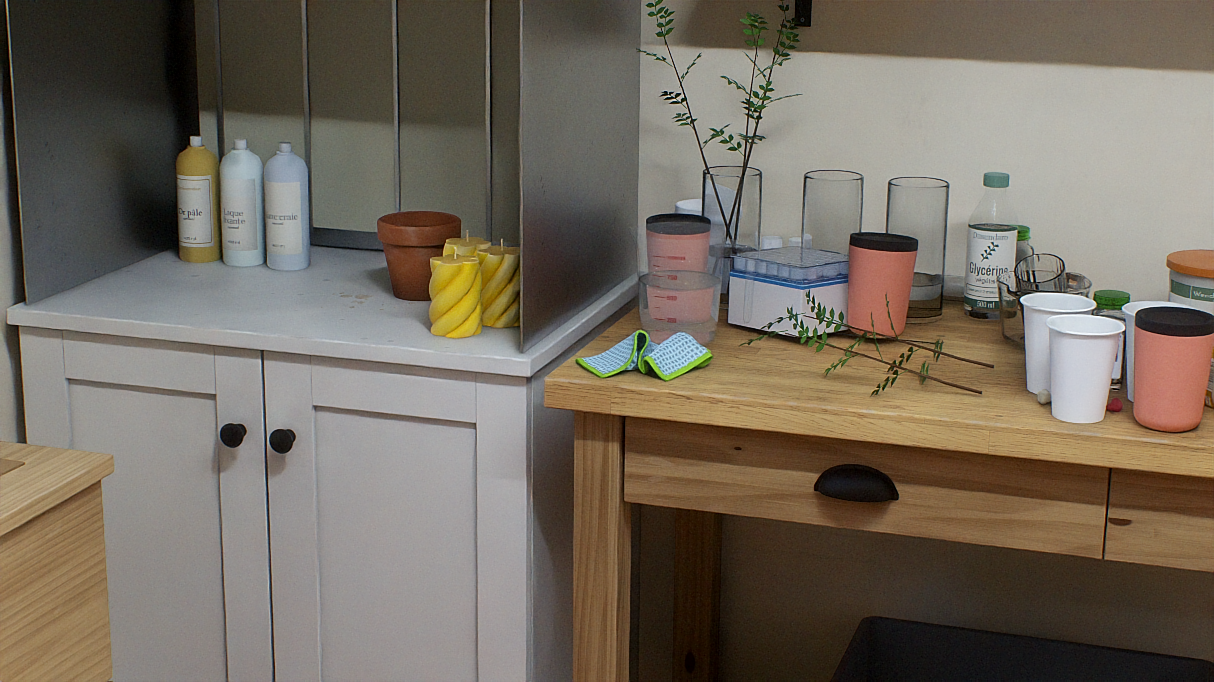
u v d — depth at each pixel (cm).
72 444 280.0
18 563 206.6
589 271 278.5
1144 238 277.5
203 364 269.2
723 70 290.4
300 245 299.0
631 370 248.4
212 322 269.0
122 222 298.3
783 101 288.7
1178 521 228.7
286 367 265.2
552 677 275.9
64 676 217.0
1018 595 296.1
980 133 281.0
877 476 238.1
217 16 306.1
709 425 243.8
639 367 246.6
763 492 243.8
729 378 245.4
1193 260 261.8
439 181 302.0
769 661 311.4
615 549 251.1
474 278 261.5
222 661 281.1
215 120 311.3
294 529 271.1
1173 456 223.2
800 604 307.4
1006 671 285.4
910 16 280.1
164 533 278.9
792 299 260.2
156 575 281.0
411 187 303.7
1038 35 275.2
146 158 303.1
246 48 306.6
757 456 242.8
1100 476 230.2
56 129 279.4
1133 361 235.8
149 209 305.3
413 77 299.1
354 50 301.0
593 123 274.2
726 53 289.6
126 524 280.5
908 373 248.4
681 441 245.5
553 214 261.5
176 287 288.1
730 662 313.6
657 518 311.4
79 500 216.7
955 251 286.3
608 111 280.1
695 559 300.9
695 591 302.2
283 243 298.0
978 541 236.7
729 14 288.0
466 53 295.5
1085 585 292.5
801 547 305.0
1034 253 282.8
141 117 300.7
